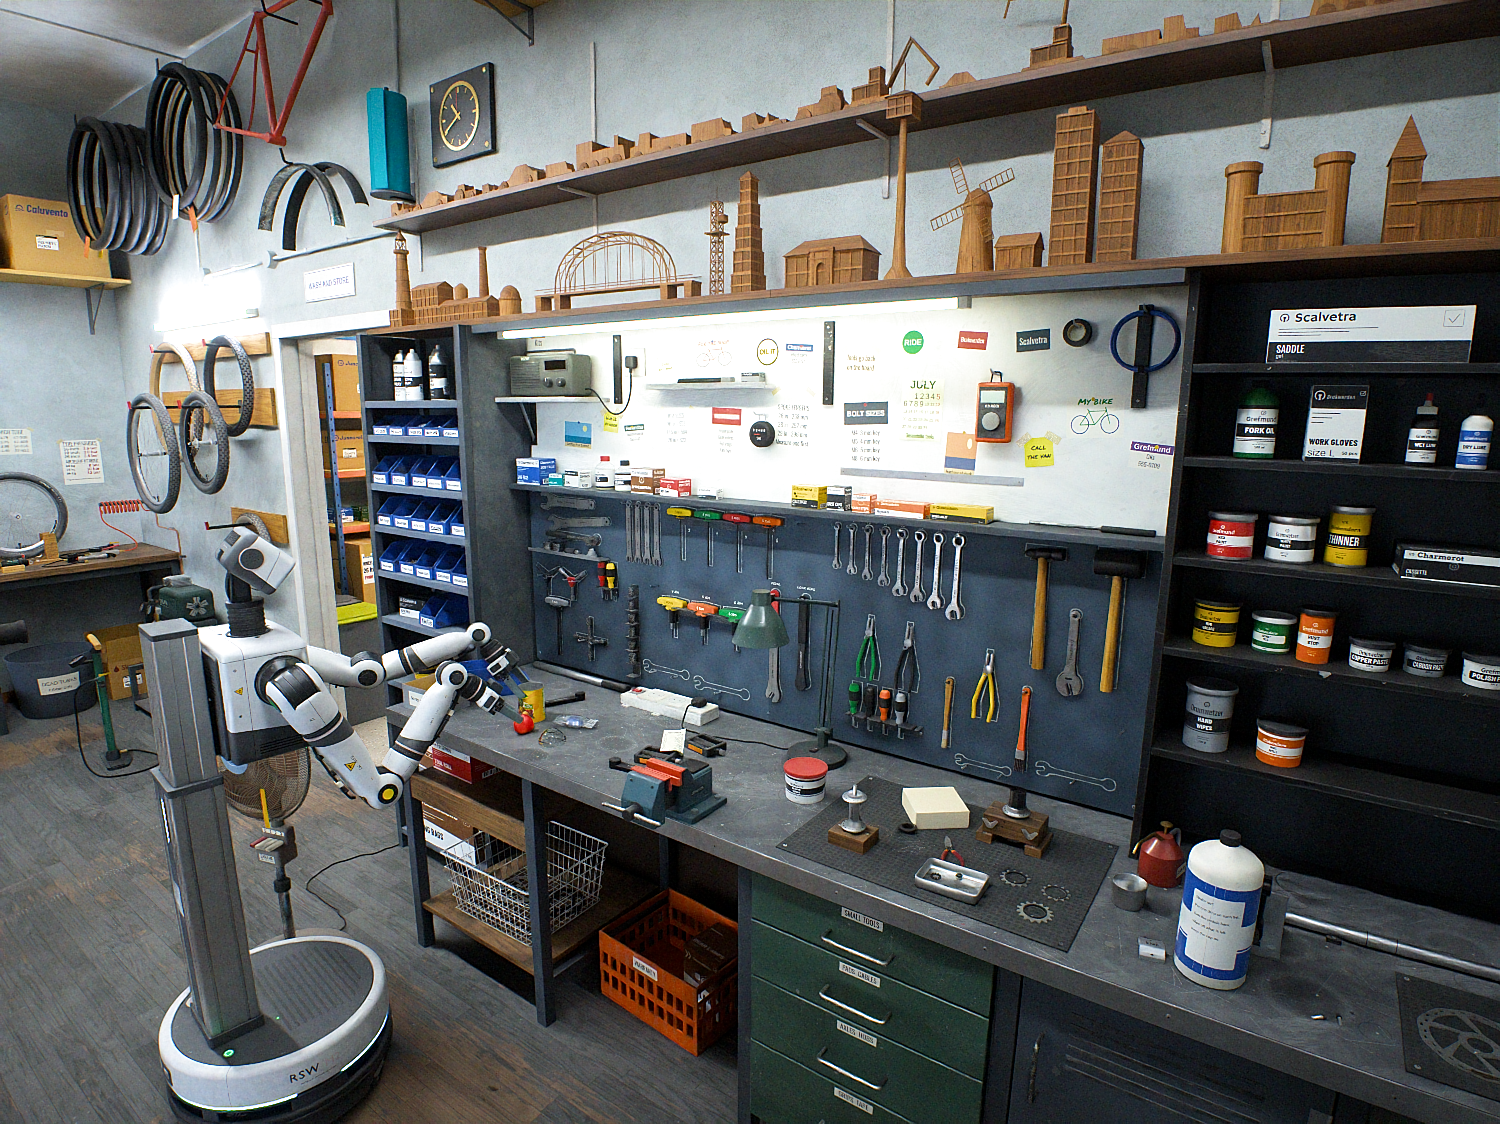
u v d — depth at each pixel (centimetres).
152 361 441.1
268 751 179.7
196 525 462.1
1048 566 182.4
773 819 180.9
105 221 398.0
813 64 198.9
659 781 171.3
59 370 469.9
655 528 248.6
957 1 176.6
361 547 572.1
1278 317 136.3
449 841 301.6
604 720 237.7
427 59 282.4
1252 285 153.2
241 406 399.9
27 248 422.0
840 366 206.6
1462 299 135.1
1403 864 152.8
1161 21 155.0
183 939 186.7
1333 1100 113.8
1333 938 136.7
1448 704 145.1
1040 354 177.9
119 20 346.8
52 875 293.7
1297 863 162.3
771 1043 175.6
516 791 239.7
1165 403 165.0
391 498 299.8
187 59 388.5
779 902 167.8
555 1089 206.6
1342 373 134.6
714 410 231.7
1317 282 147.0
